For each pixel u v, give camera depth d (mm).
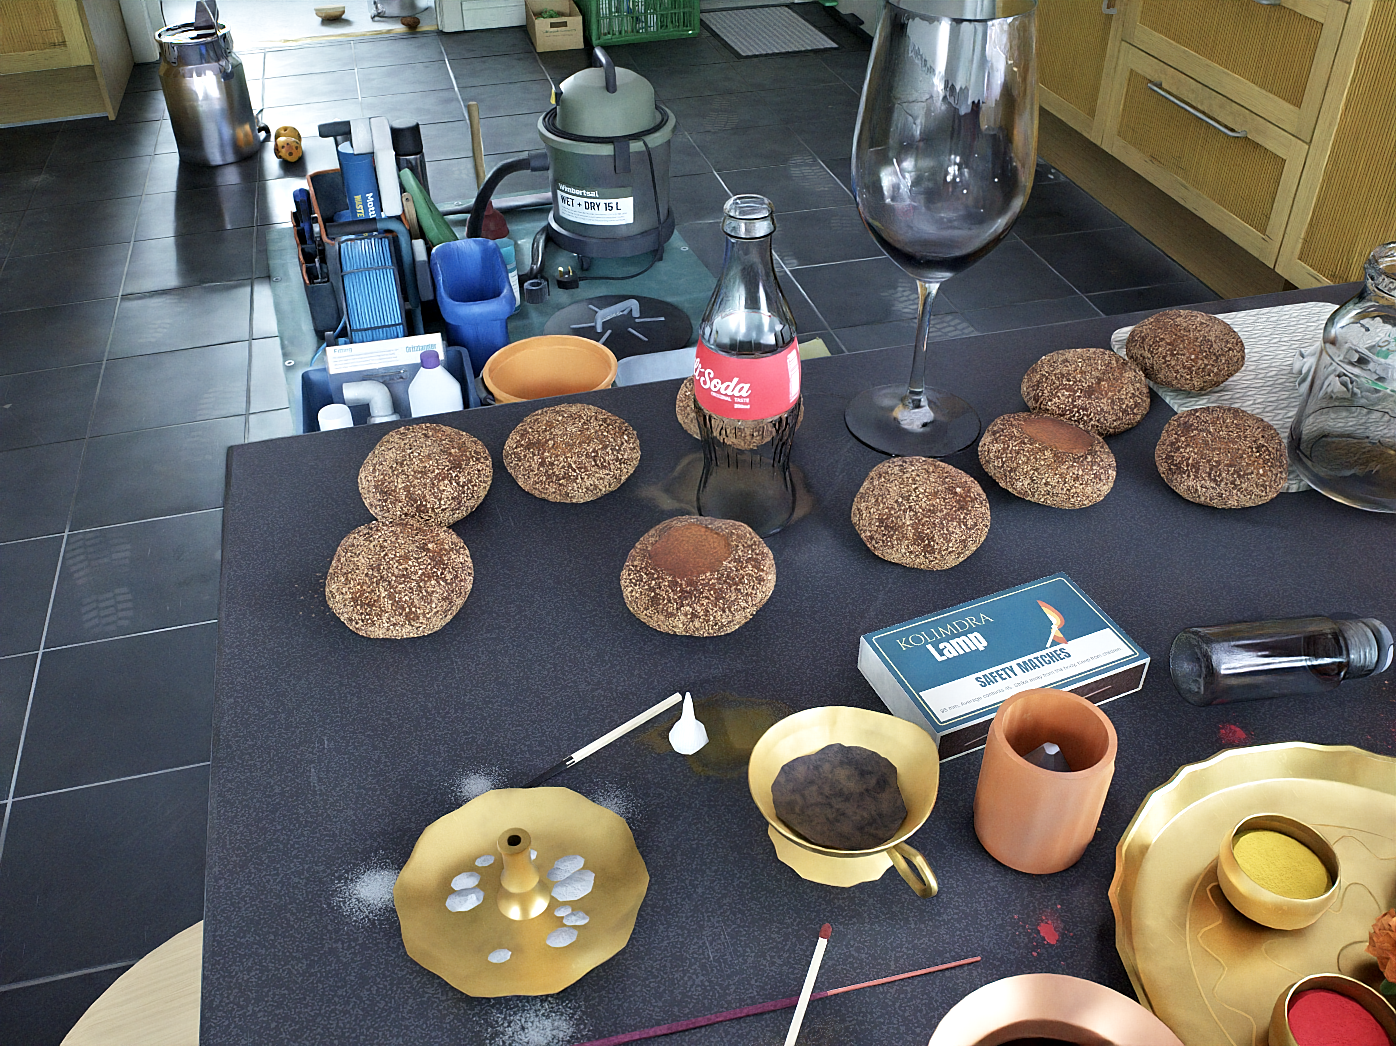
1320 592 597
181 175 3373
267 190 3278
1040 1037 373
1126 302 2751
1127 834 461
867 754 489
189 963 721
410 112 3745
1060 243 2993
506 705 540
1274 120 2408
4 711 1770
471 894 457
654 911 457
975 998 338
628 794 501
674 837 484
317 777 508
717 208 3158
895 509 600
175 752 1709
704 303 2747
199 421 2384
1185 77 2654
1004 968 437
